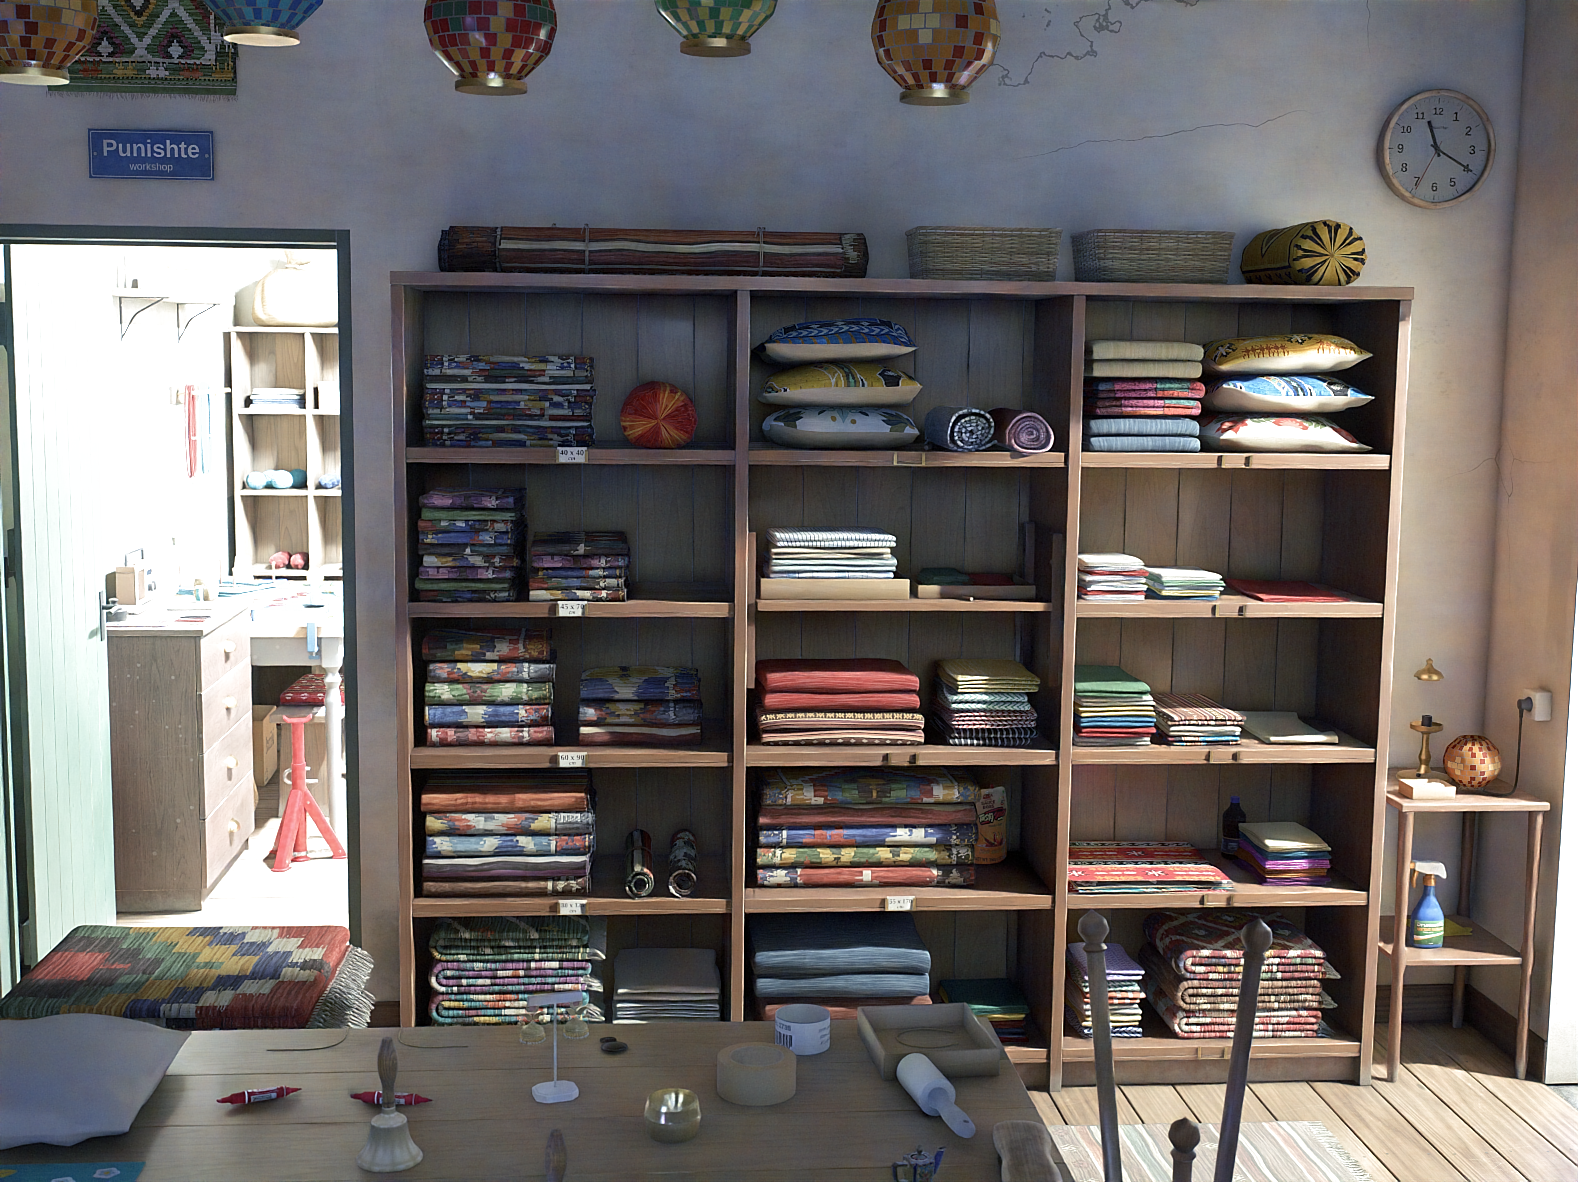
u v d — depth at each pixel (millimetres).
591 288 4409
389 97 4672
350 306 4730
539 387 4446
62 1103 2409
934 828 4662
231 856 6468
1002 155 4816
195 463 7517
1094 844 4982
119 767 6029
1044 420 4471
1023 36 4783
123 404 6721
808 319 4816
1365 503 4710
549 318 4761
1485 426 5011
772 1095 2590
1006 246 4729
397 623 4399
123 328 6722
